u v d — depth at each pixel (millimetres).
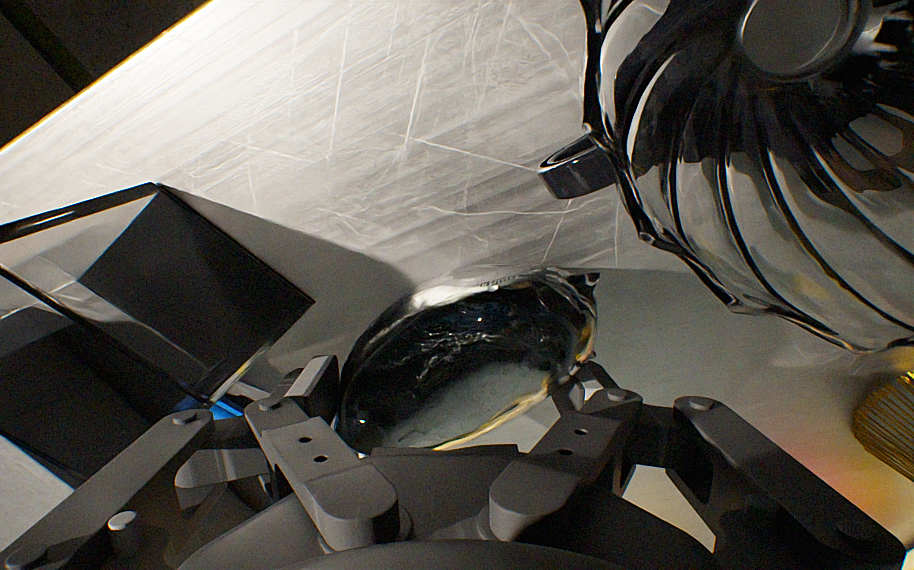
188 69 167
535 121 160
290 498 94
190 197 193
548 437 103
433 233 186
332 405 165
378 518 78
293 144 175
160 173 189
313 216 190
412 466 103
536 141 163
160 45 164
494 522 81
